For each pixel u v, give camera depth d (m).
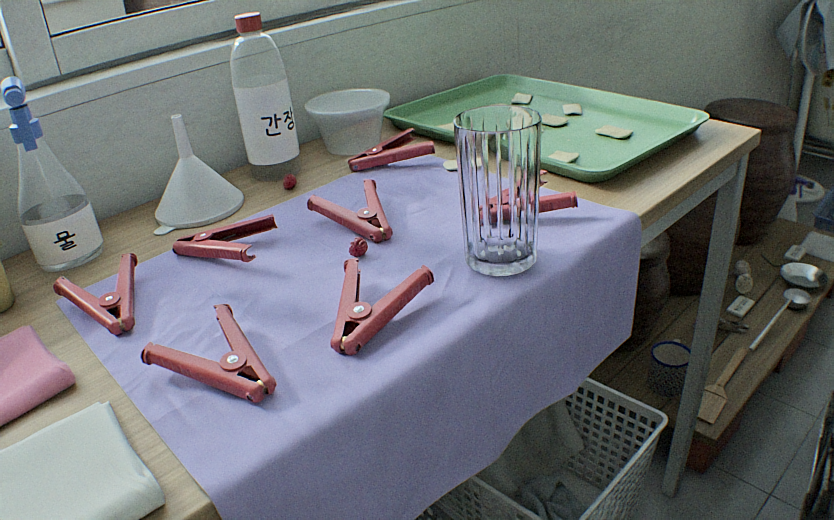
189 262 0.684
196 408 0.478
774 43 2.336
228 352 0.498
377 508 0.514
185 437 0.451
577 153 0.832
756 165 1.713
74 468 0.423
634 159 0.768
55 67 0.777
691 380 1.126
